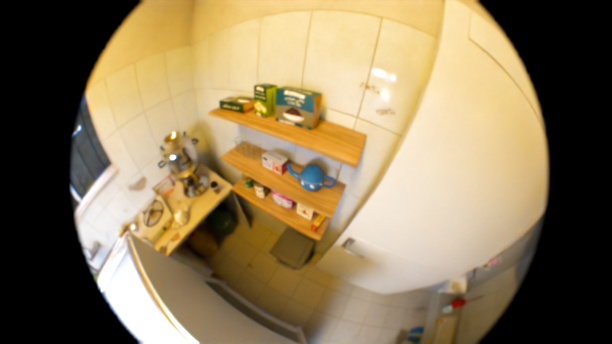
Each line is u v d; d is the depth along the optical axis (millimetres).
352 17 274
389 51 305
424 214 407
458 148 242
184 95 781
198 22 411
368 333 819
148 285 151
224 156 760
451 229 363
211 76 681
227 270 1232
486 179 209
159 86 530
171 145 637
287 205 866
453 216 337
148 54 295
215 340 160
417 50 255
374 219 549
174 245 611
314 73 468
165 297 174
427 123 264
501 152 144
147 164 664
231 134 935
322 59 421
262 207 882
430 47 222
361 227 615
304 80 502
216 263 1253
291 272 1372
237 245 1490
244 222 1592
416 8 150
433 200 361
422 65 278
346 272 1117
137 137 513
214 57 576
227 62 573
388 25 245
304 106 435
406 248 552
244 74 588
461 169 259
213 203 933
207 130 1085
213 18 386
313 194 651
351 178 692
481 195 237
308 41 390
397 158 361
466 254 356
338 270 1171
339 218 932
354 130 538
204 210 873
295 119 476
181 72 642
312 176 601
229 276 1187
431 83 206
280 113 482
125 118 359
